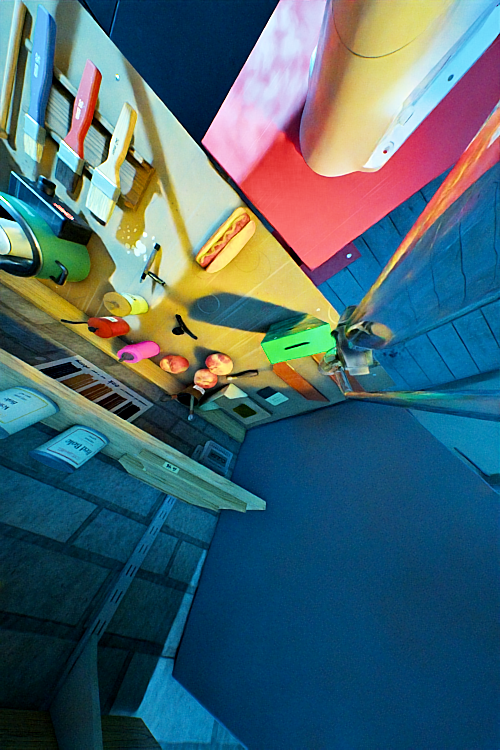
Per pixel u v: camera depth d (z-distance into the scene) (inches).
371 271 38.95
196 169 12.57
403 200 11.00
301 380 21.12
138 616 11.50
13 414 9.29
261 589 11.74
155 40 14.74
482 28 7.46
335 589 9.88
